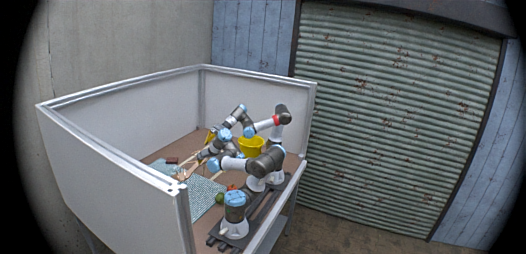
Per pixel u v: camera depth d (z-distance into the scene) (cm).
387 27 166.4
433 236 196.2
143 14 157.1
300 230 215.9
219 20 229.5
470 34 138.9
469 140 159.9
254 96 181.6
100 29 128.5
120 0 135.3
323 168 225.4
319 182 231.4
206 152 114.0
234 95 188.4
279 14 202.9
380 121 189.9
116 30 140.2
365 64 182.5
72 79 118.8
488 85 142.7
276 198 130.7
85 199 74.0
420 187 189.3
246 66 231.8
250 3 210.8
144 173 50.0
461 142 162.9
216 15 229.3
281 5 200.5
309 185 236.8
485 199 164.3
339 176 220.8
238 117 136.1
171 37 190.2
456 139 164.7
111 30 136.5
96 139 60.3
